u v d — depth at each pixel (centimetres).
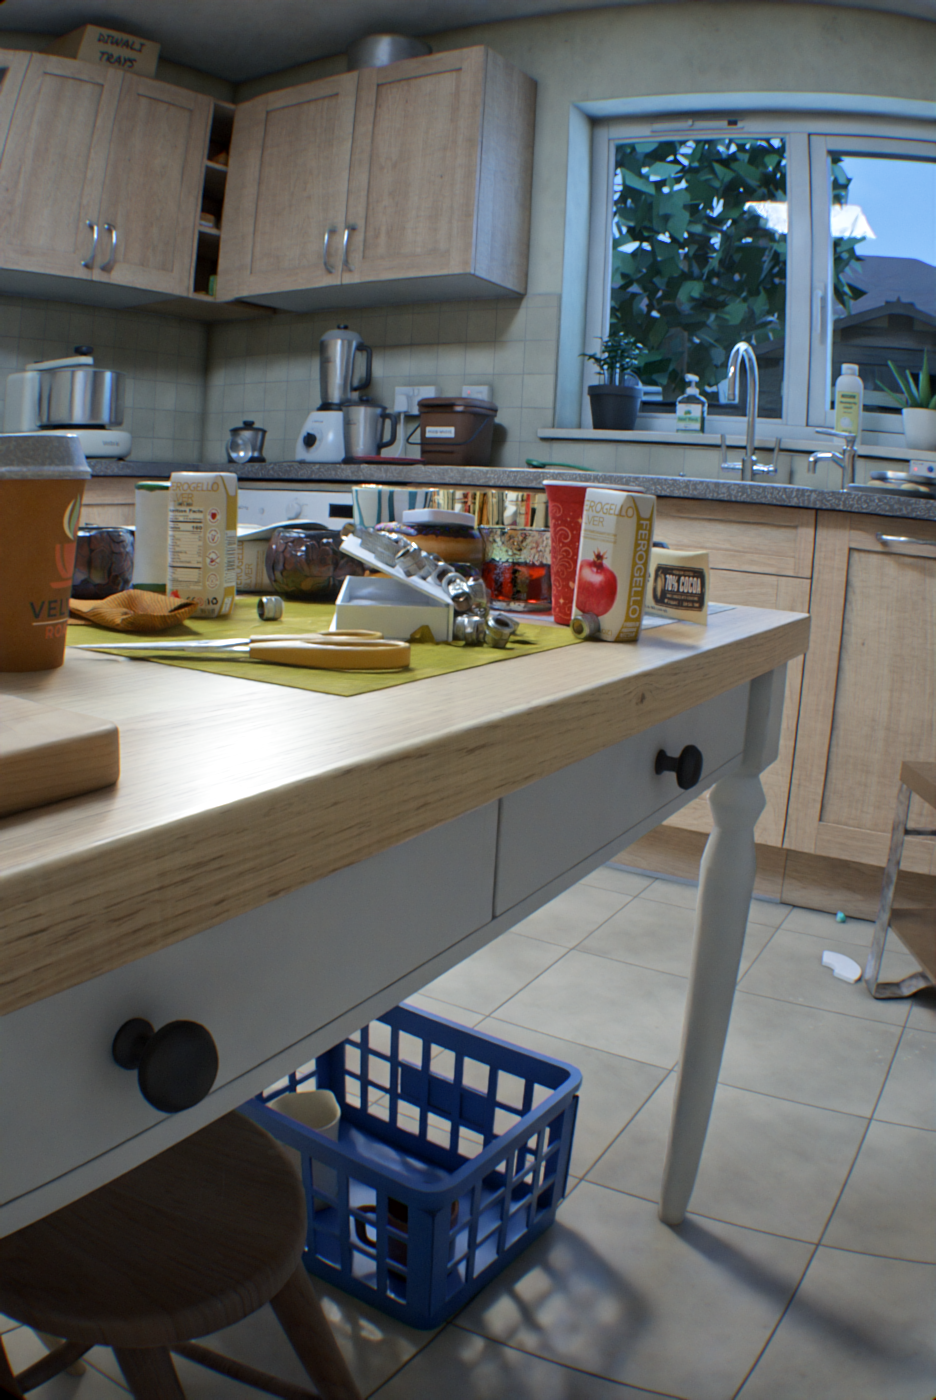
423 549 88.3
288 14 267.8
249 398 344.2
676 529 217.2
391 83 264.1
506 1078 148.8
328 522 260.4
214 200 336.4
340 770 36.4
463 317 298.4
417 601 86.4
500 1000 174.0
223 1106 38.7
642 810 76.0
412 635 65.3
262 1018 40.1
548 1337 93.8
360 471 250.6
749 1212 116.0
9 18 216.6
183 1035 32.0
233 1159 58.0
